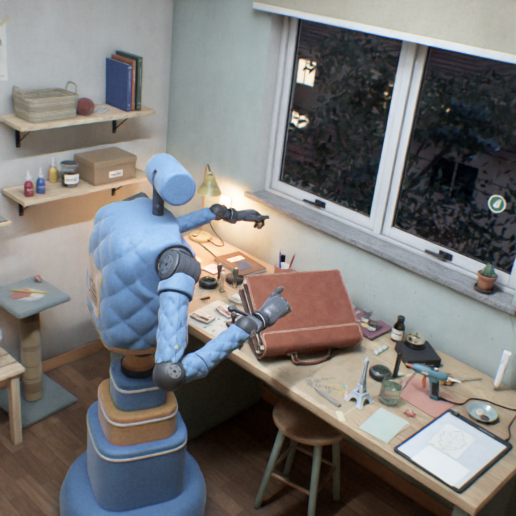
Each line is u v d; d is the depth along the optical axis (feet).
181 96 11.316
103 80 10.508
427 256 9.105
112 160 10.420
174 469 8.496
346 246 9.697
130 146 11.344
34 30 9.428
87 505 8.480
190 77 11.054
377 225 9.539
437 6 7.660
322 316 8.583
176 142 11.693
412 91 8.718
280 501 9.672
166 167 7.178
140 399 8.118
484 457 7.131
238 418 11.205
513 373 8.387
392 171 9.188
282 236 10.513
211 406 10.686
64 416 10.815
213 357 6.674
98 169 10.303
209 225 11.633
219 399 10.772
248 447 10.606
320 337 8.403
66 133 10.385
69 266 11.355
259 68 9.997
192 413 10.396
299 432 8.662
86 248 11.471
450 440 7.316
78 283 11.624
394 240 9.453
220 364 10.448
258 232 10.855
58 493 9.389
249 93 10.254
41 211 10.576
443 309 8.850
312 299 8.674
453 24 7.584
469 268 8.780
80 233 11.267
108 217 7.386
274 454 9.109
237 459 10.343
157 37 10.930
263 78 9.991
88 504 8.496
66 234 11.073
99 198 11.281
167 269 6.802
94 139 10.786
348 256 9.717
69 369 11.924
